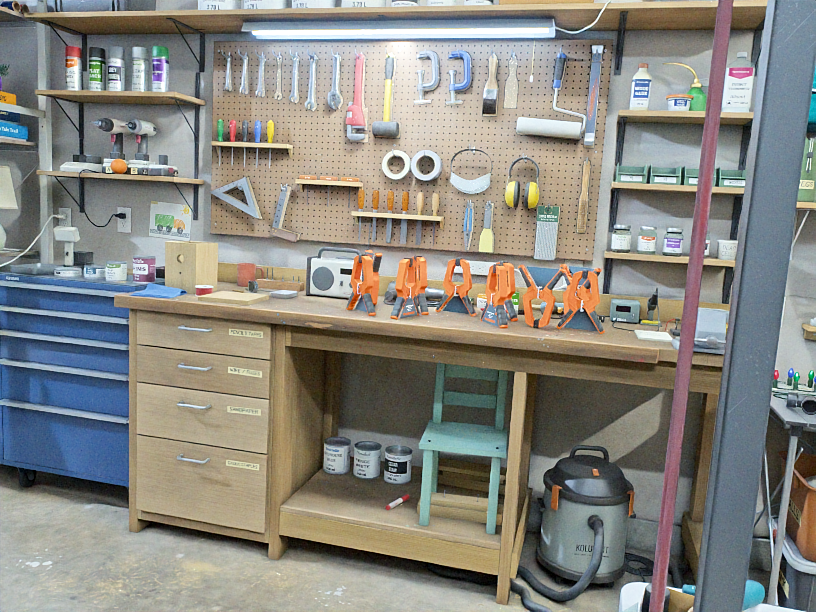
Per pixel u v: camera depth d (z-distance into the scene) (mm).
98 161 3143
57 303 2773
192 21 2812
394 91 2785
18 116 3158
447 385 2923
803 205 2286
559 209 2675
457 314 2513
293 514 2489
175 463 2569
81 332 2760
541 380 2819
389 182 2835
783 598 2358
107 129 2994
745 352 413
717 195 2568
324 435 2969
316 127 2887
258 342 2421
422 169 2794
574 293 2283
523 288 2746
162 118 3116
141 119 3144
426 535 2368
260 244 3066
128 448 2769
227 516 2539
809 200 2304
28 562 2421
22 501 2889
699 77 2537
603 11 2360
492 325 2310
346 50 2815
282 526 2507
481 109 2706
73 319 2762
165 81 2935
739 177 2380
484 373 2552
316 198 2925
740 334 413
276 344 2426
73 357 2784
